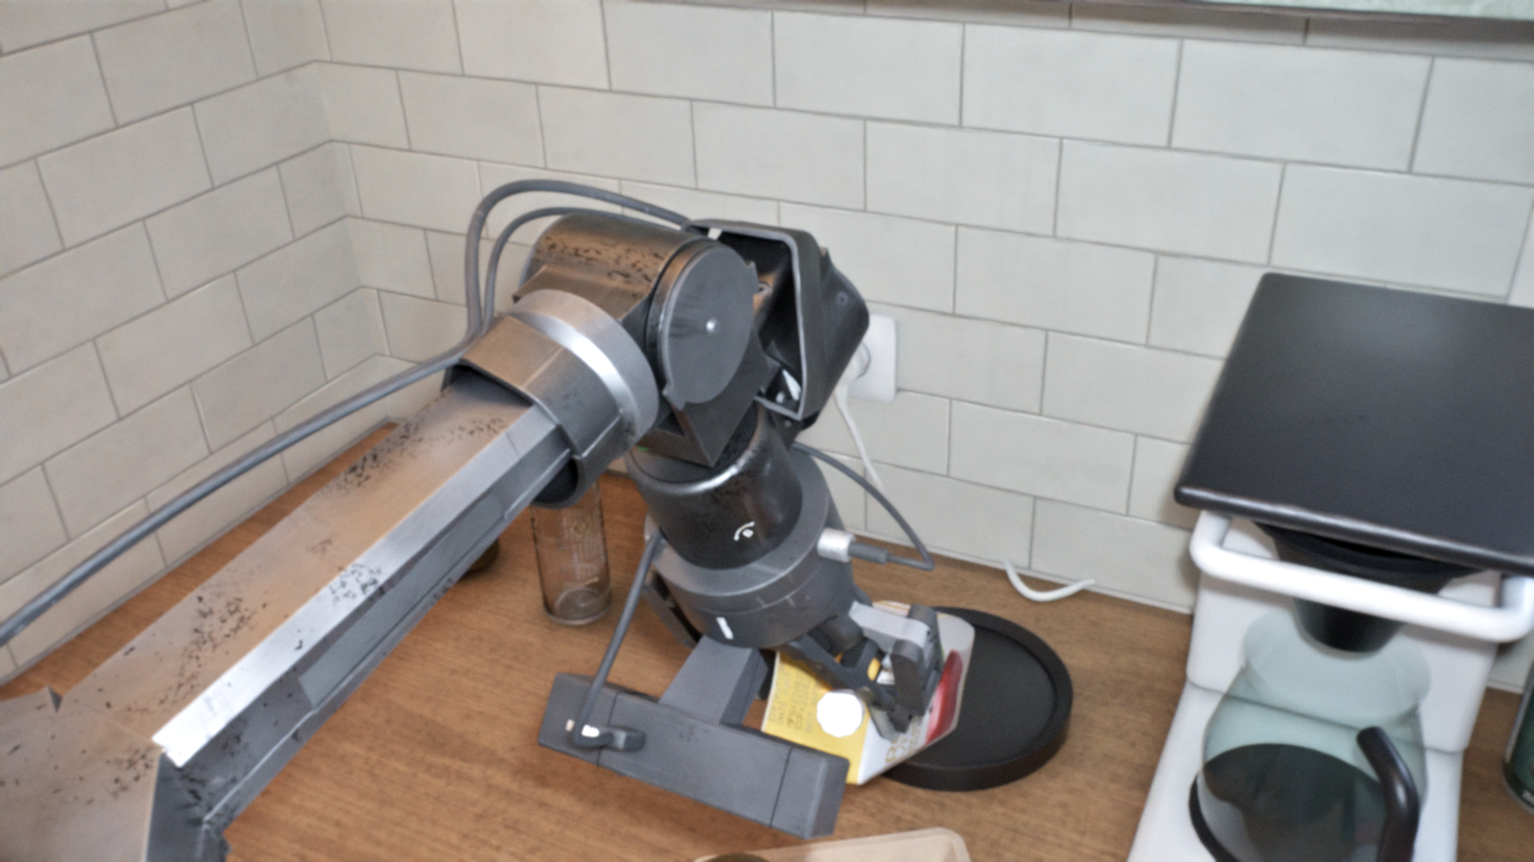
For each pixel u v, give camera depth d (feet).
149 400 3.668
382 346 4.426
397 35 3.788
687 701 1.690
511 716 3.234
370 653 1.068
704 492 1.505
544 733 1.744
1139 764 3.014
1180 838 2.665
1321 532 2.069
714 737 1.644
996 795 2.948
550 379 1.218
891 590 3.619
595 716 1.719
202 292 3.761
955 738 3.035
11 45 3.120
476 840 2.890
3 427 3.289
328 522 1.100
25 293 3.273
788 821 1.581
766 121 3.382
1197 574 3.432
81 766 0.910
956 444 3.579
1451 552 1.987
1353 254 2.885
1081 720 3.146
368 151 4.045
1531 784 2.826
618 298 1.300
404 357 4.403
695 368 1.361
